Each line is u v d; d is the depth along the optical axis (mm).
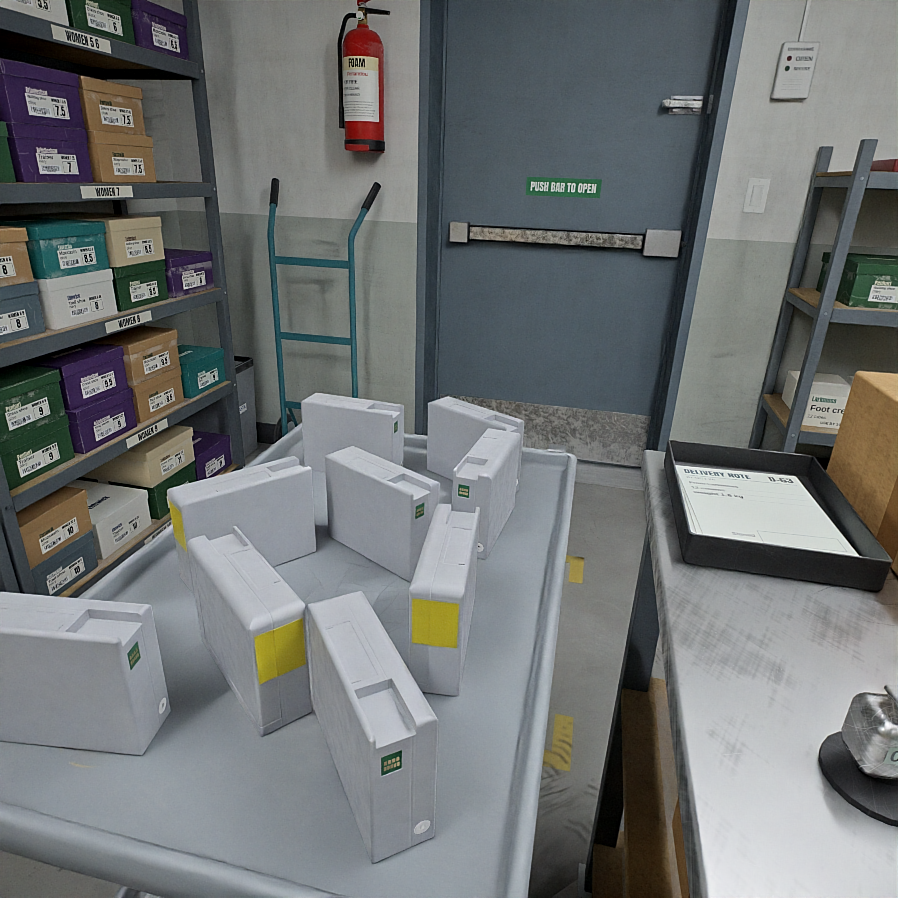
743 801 386
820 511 716
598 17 2312
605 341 2744
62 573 1811
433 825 384
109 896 1147
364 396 2868
